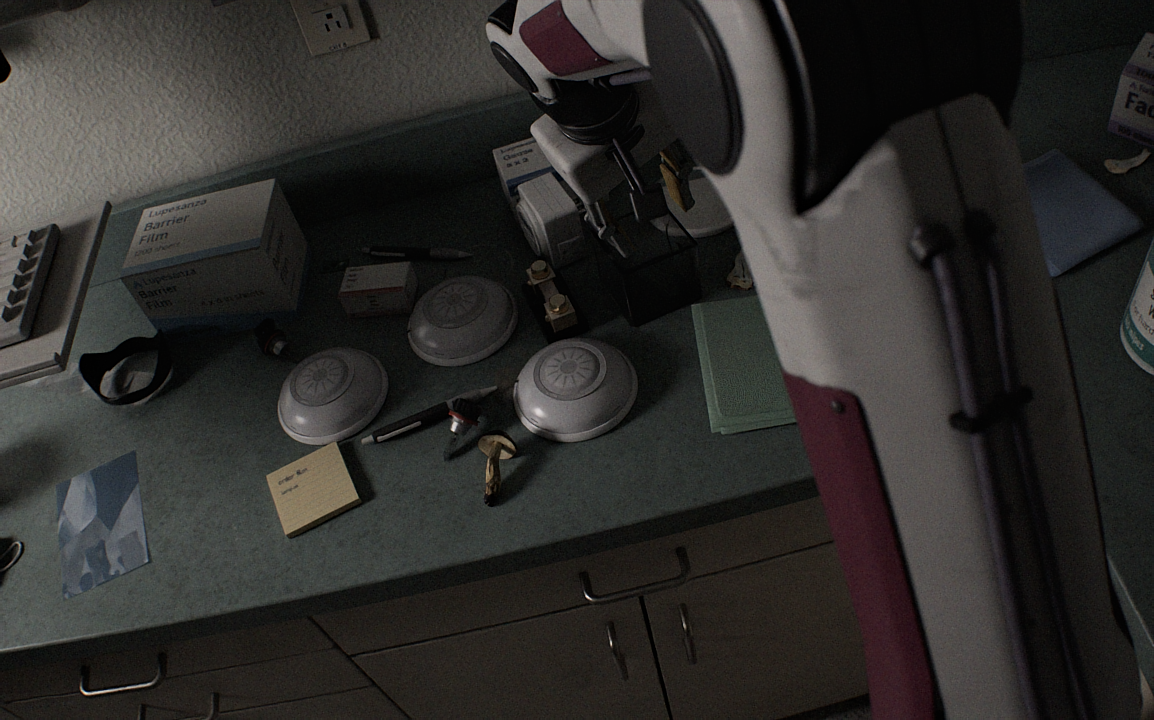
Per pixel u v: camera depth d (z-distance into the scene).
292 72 0.962
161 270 0.911
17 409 0.971
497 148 1.068
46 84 0.901
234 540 0.807
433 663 0.952
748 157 0.247
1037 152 0.983
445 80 1.009
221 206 0.961
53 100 0.917
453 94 1.024
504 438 0.803
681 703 1.190
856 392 0.260
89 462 0.898
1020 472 0.253
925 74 0.229
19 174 0.973
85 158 0.981
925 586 0.271
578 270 0.968
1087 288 0.841
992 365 0.246
